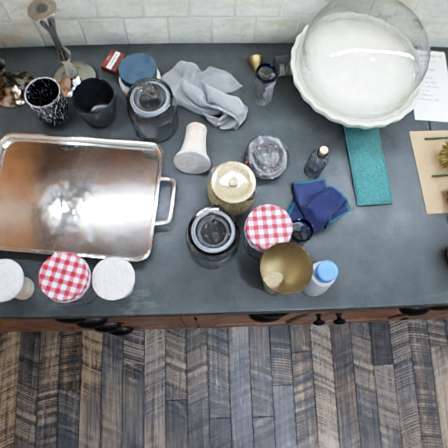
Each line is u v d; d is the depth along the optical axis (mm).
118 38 987
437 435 1629
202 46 1012
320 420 1632
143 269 853
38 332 1684
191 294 843
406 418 1644
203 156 857
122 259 766
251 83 987
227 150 935
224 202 822
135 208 883
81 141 916
